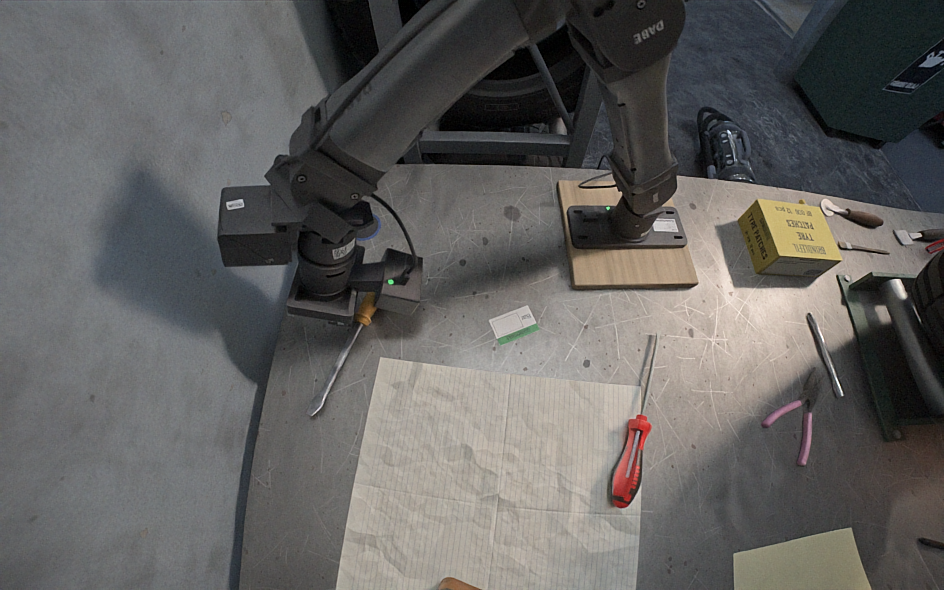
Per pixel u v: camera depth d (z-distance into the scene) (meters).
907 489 0.364
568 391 0.453
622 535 0.374
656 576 0.350
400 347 0.481
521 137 0.770
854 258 0.543
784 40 2.691
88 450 0.207
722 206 0.589
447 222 0.571
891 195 1.796
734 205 0.591
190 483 0.322
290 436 0.427
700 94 2.127
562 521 0.385
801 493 0.377
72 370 0.201
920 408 0.414
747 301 0.507
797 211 0.512
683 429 0.428
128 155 0.248
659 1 0.181
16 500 0.163
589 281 0.506
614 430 0.430
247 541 0.366
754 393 0.444
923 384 0.391
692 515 0.380
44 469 0.176
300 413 0.441
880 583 0.320
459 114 0.760
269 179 0.277
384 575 0.357
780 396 0.440
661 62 0.240
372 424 0.436
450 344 0.483
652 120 0.303
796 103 2.178
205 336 0.369
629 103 0.278
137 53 0.234
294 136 0.262
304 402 0.447
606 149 1.856
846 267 0.534
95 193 0.219
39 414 0.175
